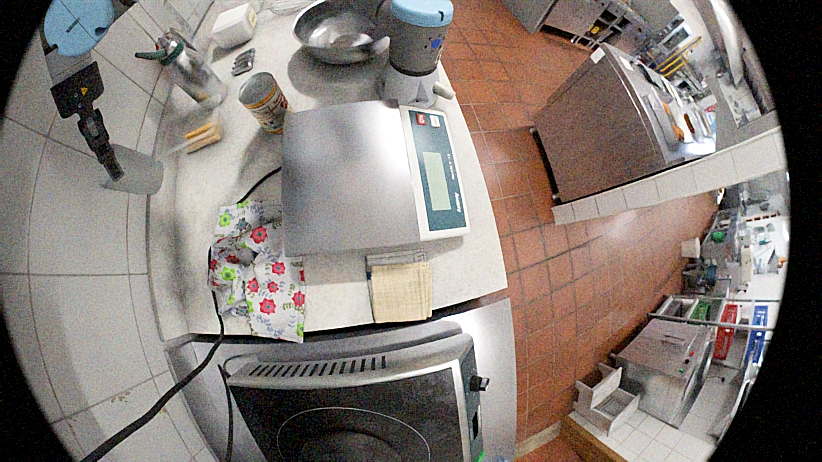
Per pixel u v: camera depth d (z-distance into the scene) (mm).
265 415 215
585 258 1284
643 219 1376
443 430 223
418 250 362
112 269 178
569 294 1236
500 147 1388
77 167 113
